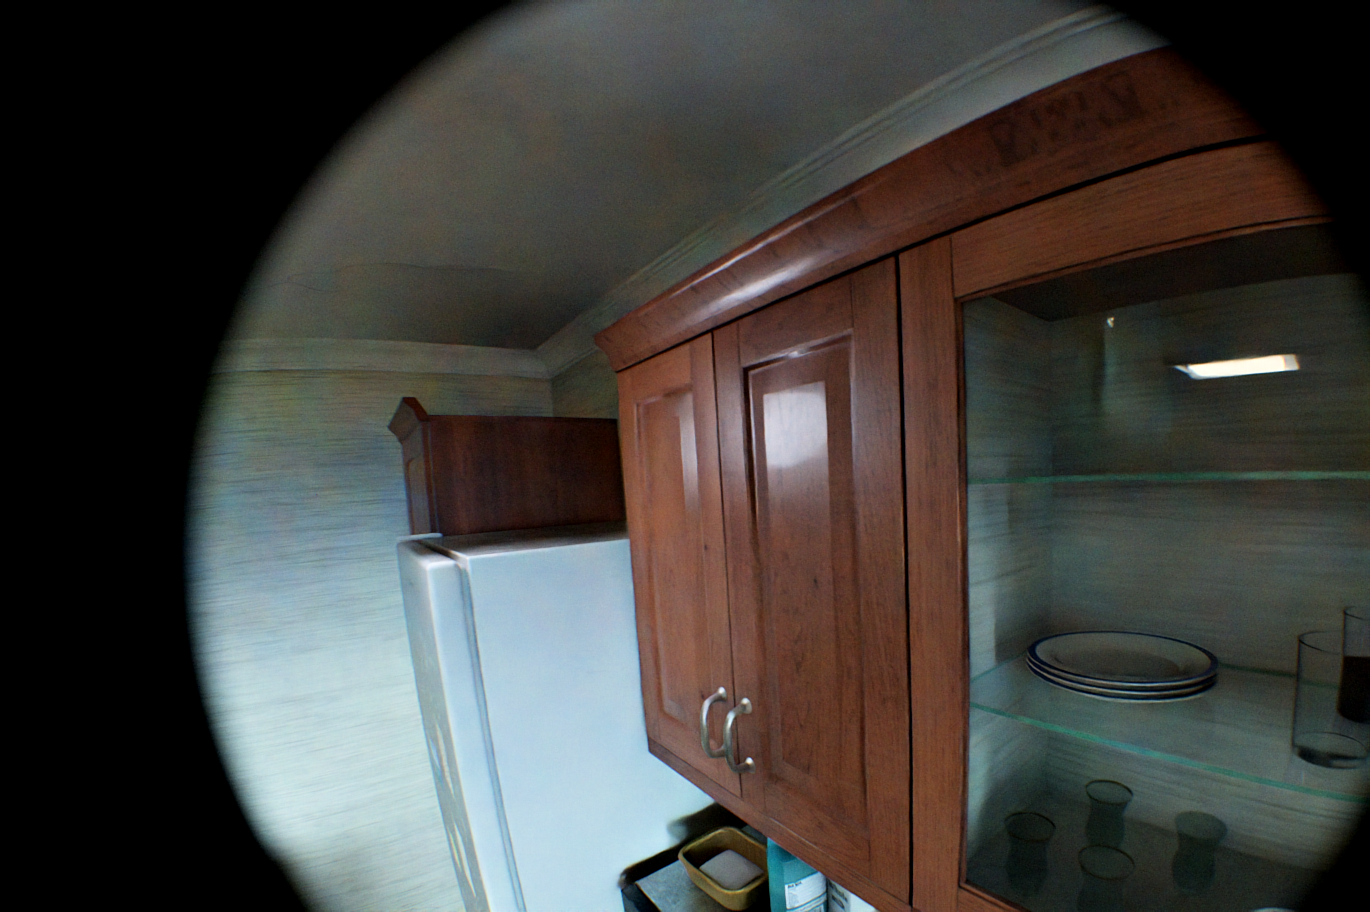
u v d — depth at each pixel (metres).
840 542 0.628
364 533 1.802
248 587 1.551
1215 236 0.331
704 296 0.728
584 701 1.025
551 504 1.647
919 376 0.520
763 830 0.810
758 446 0.725
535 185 0.929
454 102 0.661
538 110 0.719
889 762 0.604
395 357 1.805
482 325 1.712
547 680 0.976
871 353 0.560
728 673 0.830
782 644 0.725
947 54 0.657
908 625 0.569
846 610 0.635
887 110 0.778
